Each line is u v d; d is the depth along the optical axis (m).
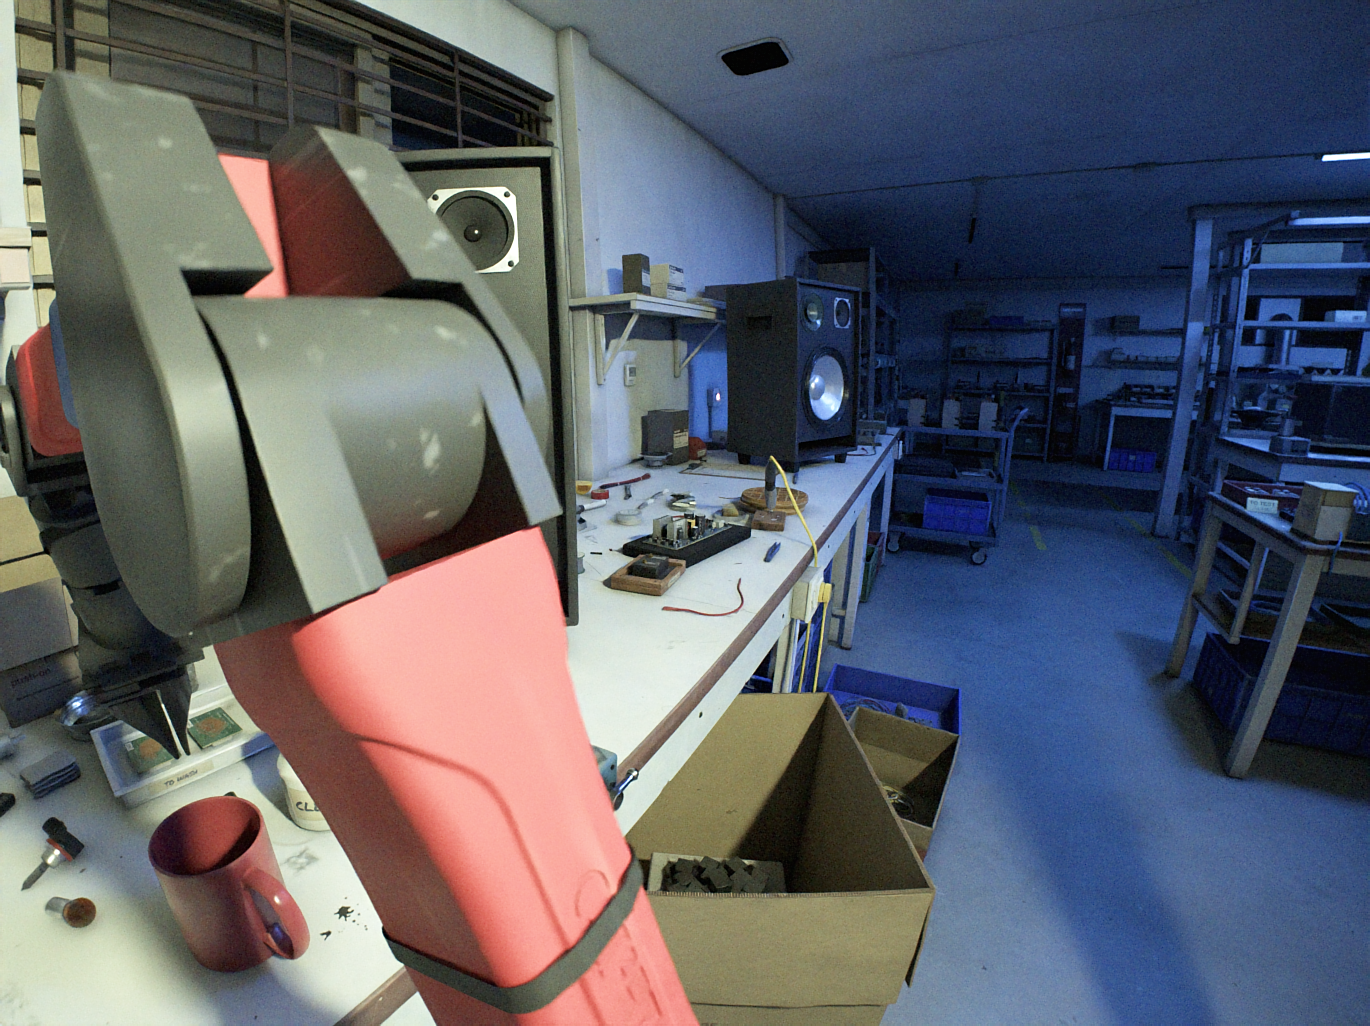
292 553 0.084
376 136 1.259
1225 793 1.156
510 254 0.667
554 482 0.740
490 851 0.098
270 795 0.517
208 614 0.091
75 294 0.098
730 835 1.092
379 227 0.131
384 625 0.095
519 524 0.127
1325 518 1.006
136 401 0.083
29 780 0.482
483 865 0.097
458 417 0.120
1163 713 1.531
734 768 1.051
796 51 1.651
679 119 2.291
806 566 1.115
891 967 0.568
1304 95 1.336
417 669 0.097
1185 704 1.548
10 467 0.249
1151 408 4.890
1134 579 2.594
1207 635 1.608
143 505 0.091
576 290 1.783
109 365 0.090
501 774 0.103
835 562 2.324
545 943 0.100
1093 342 5.596
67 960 0.322
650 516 1.453
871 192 3.208
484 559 0.116
